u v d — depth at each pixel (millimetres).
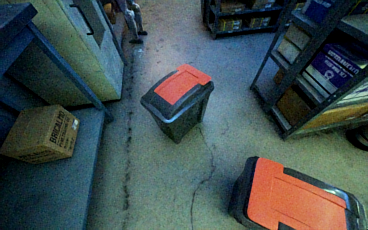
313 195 515
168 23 2412
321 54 812
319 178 993
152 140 1186
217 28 2069
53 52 727
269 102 1243
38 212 751
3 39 471
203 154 1109
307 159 1070
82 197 786
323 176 1000
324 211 490
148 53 1915
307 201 504
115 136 1215
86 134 1010
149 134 1218
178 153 1118
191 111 975
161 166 1064
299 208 493
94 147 952
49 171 870
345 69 714
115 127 1266
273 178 551
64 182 832
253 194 522
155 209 911
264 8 1874
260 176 555
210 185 983
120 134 1224
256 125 1246
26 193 803
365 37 589
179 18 2515
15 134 782
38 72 1020
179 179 1009
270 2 1839
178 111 804
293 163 1055
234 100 1414
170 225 863
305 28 824
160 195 955
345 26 646
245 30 2065
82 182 830
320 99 831
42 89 1139
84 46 937
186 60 1807
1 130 926
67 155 895
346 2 625
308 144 1137
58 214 744
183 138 1190
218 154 1106
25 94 1119
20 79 1036
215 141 1169
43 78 1069
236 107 1363
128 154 1122
